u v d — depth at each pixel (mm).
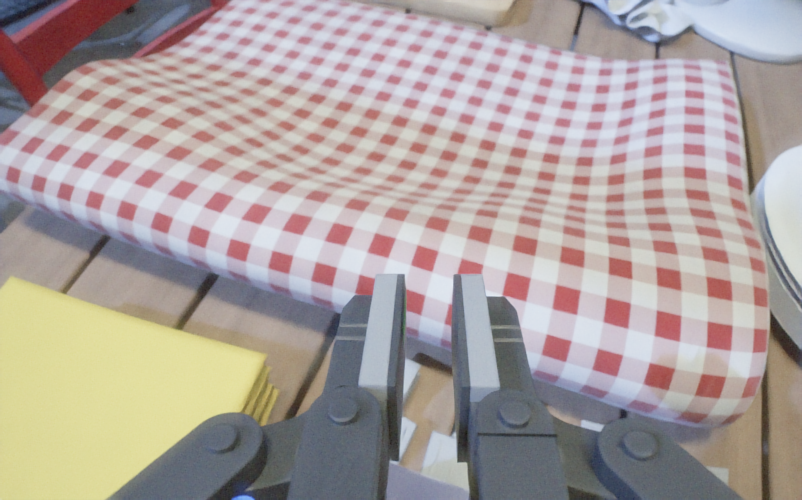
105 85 346
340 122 407
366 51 464
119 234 293
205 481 71
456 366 104
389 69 451
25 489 204
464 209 297
